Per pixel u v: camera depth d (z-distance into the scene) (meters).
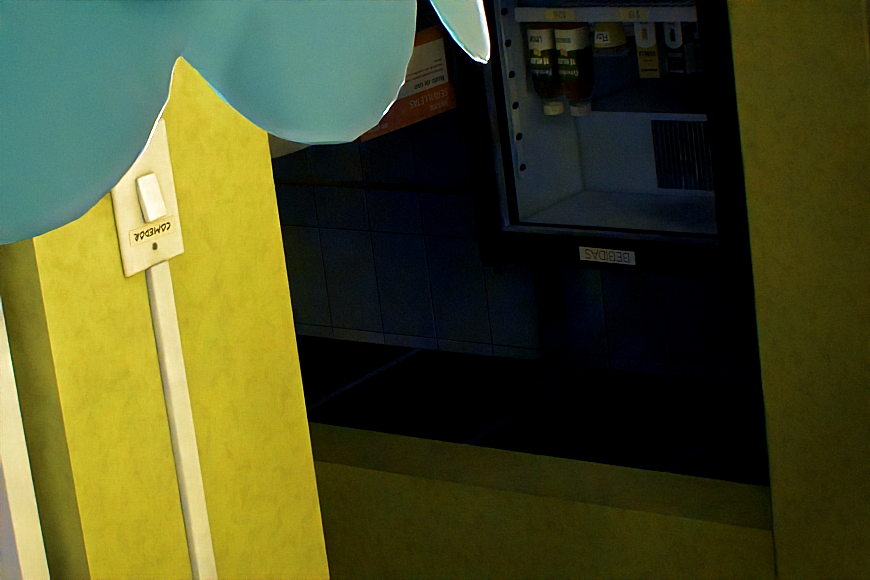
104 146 0.223
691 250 4.282
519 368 6.321
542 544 3.585
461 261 6.442
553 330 6.111
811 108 3.062
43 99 0.220
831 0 2.999
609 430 5.735
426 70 4.731
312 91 0.238
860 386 3.120
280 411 2.116
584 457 5.580
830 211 3.083
